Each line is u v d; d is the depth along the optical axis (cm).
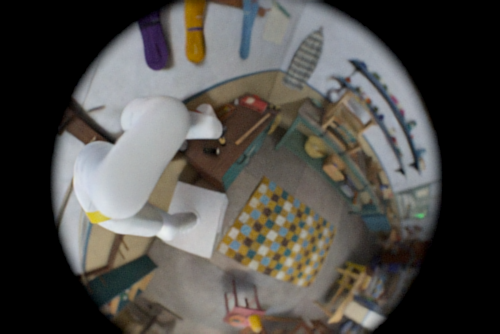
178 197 55.9
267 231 119.3
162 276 77.5
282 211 129.8
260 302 86.7
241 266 102.2
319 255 117.8
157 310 44.1
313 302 88.6
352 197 139.2
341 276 108.3
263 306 84.4
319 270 109.9
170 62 19.4
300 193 143.1
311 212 136.4
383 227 105.3
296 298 91.8
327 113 83.9
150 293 59.9
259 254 109.3
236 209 122.2
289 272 105.6
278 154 156.4
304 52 52.1
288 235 121.5
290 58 68.9
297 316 77.1
